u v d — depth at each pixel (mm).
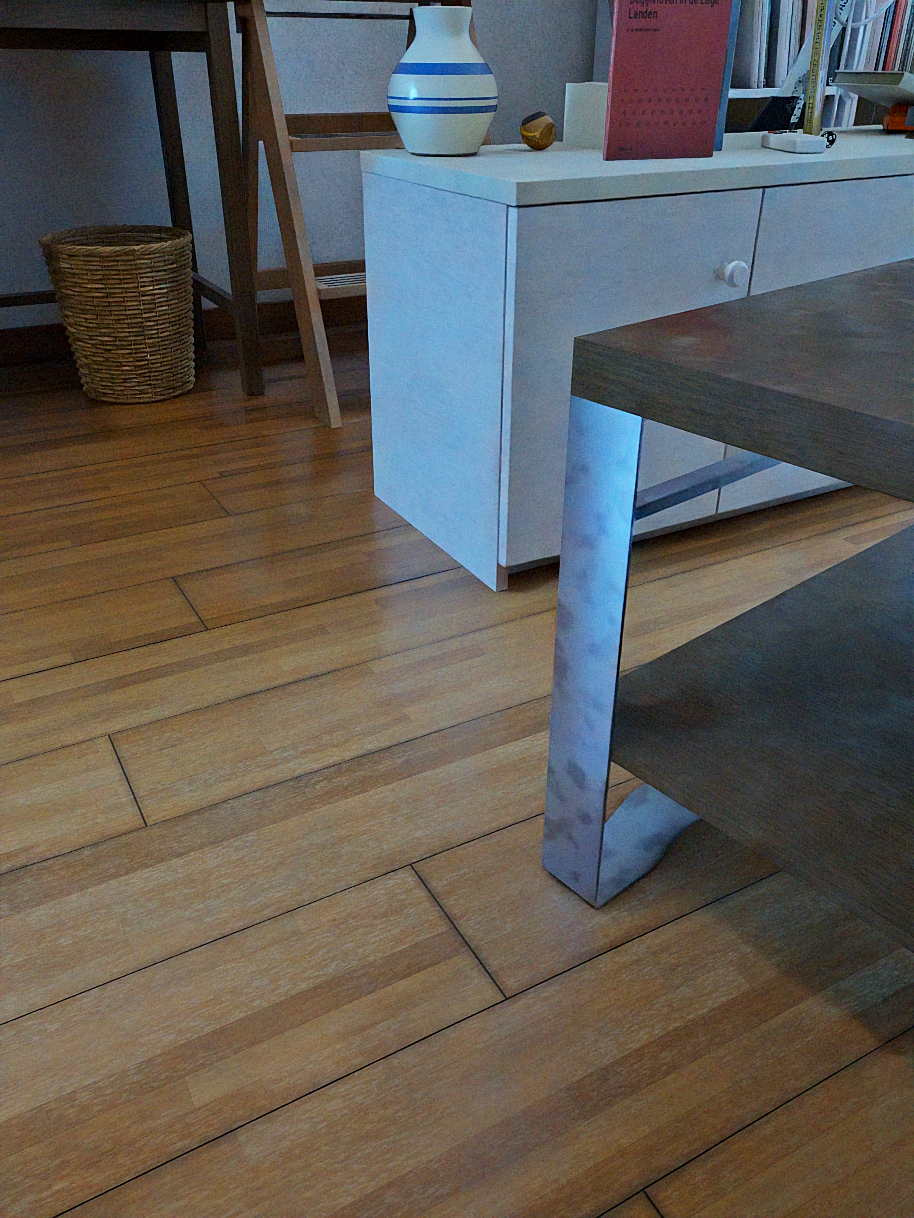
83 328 1844
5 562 1325
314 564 1323
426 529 1394
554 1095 652
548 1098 651
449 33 1178
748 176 1146
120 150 2089
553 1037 690
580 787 746
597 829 746
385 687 1067
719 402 543
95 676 1085
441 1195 596
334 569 1310
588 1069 669
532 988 726
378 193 1284
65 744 979
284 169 1720
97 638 1155
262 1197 596
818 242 1244
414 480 1391
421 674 1090
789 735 723
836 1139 629
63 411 1878
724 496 1358
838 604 895
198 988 725
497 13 2350
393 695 1054
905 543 1006
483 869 830
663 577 1294
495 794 914
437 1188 600
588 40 2488
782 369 548
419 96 1180
